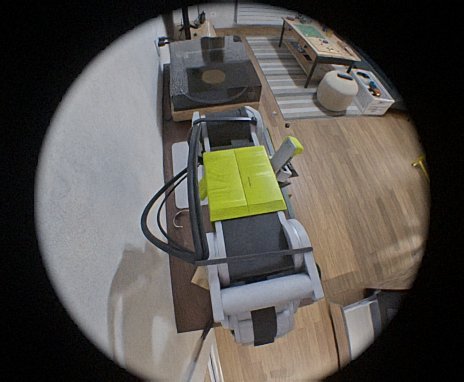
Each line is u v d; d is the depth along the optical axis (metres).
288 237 0.130
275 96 1.880
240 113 0.195
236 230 0.139
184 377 0.397
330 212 1.417
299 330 1.108
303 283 0.116
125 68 0.371
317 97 1.813
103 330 0.185
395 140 1.745
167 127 0.683
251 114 0.197
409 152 1.698
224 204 0.147
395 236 1.352
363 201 1.461
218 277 0.119
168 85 0.754
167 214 0.557
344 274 1.244
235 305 0.111
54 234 0.150
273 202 0.148
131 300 0.272
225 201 0.148
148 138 0.502
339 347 1.014
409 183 1.548
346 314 1.103
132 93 0.410
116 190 0.292
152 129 0.553
